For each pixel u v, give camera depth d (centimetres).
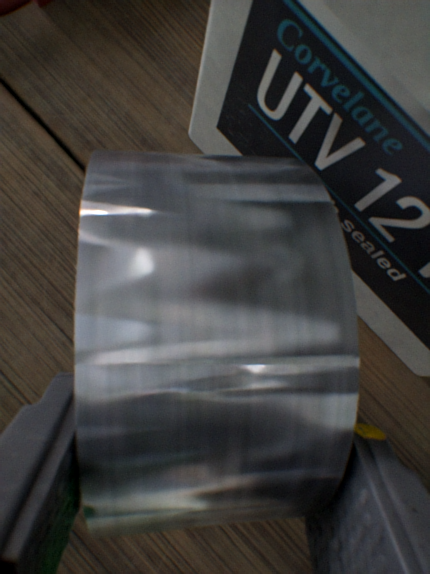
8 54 20.7
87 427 7.7
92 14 21.9
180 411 8.0
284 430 8.4
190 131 20.6
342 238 9.1
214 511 9.5
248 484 8.9
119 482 8.3
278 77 13.4
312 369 8.3
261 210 9.2
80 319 7.7
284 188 9.8
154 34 22.2
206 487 8.8
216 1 13.3
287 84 13.3
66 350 18.4
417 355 19.1
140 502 8.7
